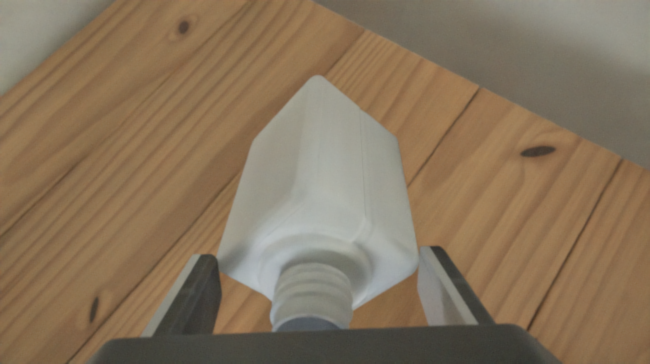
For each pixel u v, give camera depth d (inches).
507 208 13.44
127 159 15.29
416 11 20.07
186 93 16.31
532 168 13.93
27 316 13.22
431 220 13.47
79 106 16.45
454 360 3.28
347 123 7.33
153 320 4.53
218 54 17.00
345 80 15.98
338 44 16.73
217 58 16.91
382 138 8.07
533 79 18.85
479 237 13.12
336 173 5.96
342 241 5.64
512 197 13.57
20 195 15.02
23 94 16.90
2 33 16.95
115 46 17.59
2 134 16.17
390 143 8.20
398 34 22.13
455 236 13.19
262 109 15.73
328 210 5.44
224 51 17.04
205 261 5.85
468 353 3.35
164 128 15.72
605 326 11.84
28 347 12.83
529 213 13.32
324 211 5.43
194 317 4.92
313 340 3.52
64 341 12.82
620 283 12.27
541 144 14.26
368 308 12.51
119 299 13.21
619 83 16.41
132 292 13.29
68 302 13.30
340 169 6.11
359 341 3.49
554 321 11.98
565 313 12.05
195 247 13.71
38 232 14.37
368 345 3.45
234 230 6.37
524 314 12.12
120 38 17.76
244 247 5.90
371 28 23.13
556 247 12.82
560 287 12.34
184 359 3.37
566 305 12.13
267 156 7.29
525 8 16.40
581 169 13.78
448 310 4.89
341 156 6.39
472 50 19.76
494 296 12.38
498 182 13.82
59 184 15.08
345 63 16.31
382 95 15.57
